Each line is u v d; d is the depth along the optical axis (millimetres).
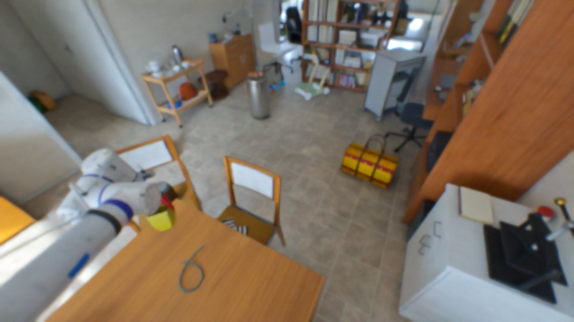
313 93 3792
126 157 1605
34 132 2251
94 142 3107
